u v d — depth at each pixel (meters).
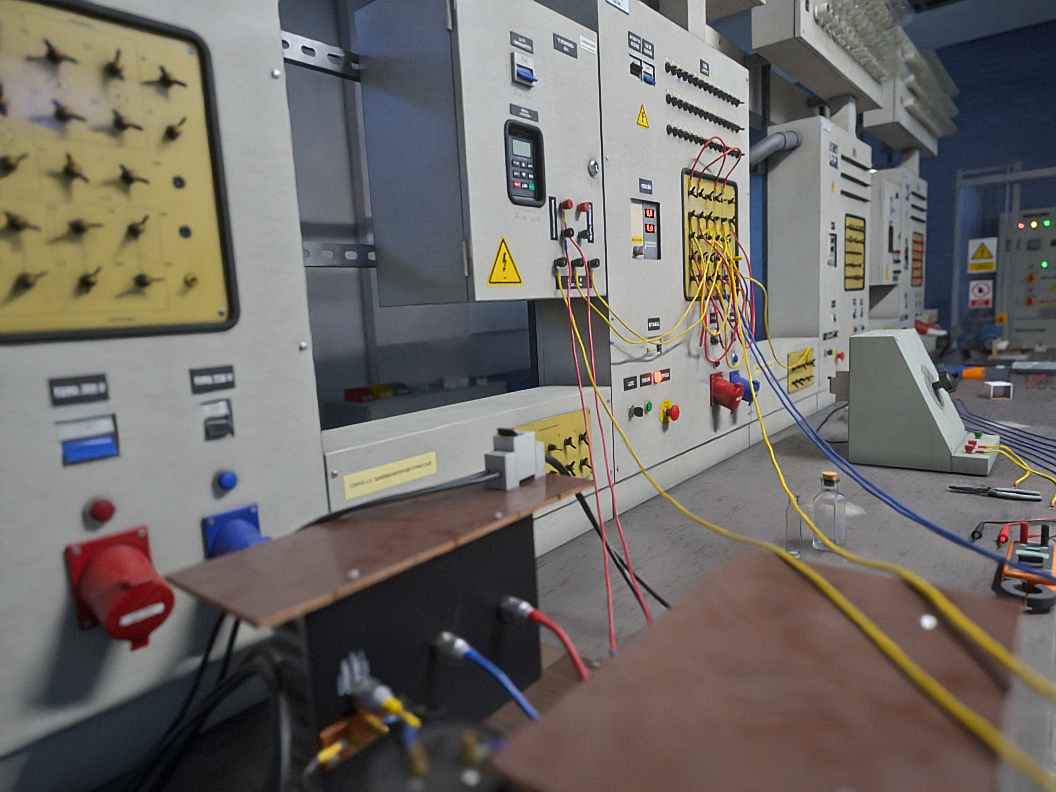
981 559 1.150
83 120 0.642
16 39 0.613
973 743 0.328
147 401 0.712
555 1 1.384
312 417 0.868
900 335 1.772
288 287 0.833
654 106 1.518
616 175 1.408
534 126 1.185
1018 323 6.674
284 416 0.837
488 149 1.101
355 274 4.392
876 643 0.425
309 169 4.094
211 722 0.789
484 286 1.109
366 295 4.401
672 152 1.595
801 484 1.655
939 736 0.334
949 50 6.985
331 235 4.236
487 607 0.713
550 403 1.266
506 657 0.742
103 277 0.677
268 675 0.586
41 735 0.651
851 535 1.295
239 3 0.768
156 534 0.725
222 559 0.639
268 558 0.635
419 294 1.177
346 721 0.572
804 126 2.518
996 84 6.782
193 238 0.744
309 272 4.127
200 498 0.760
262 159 0.799
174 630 0.745
